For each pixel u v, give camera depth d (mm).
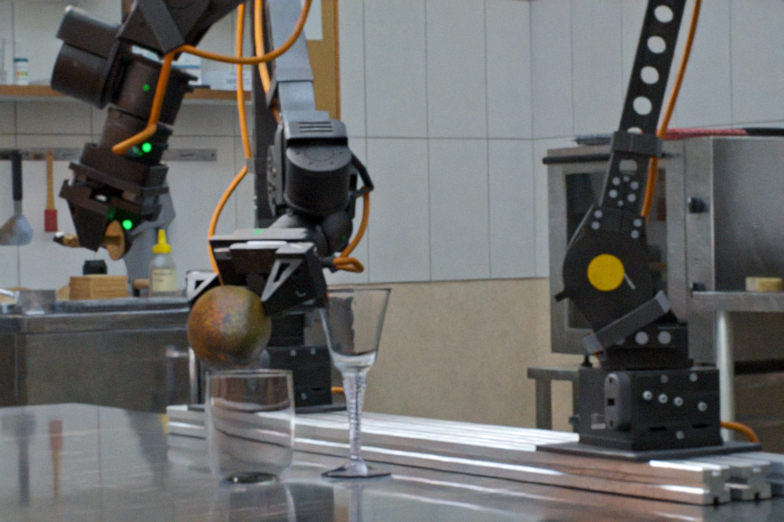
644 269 1896
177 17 1918
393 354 6389
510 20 6623
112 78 1944
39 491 1997
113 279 5420
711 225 5242
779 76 5848
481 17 6560
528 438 2091
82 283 5409
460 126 6517
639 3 6279
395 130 6384
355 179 2060
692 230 5295
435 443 2110
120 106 1944
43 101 5745
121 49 1943
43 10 5745
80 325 5131
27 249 5720
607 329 1897
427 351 6458
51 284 5759
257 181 2430
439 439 2104
